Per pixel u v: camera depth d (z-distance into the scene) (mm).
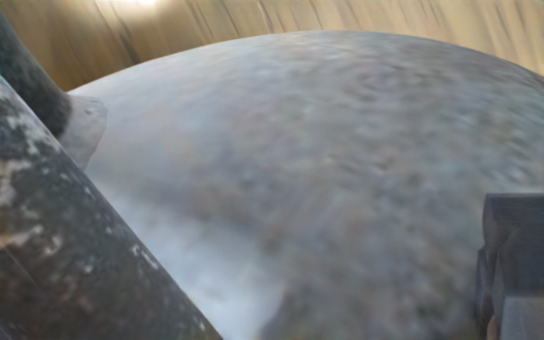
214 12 297
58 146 143
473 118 201
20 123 141
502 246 158
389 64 213
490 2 322
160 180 192
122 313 141
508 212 162
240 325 176
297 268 179
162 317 143
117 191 192
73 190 141
